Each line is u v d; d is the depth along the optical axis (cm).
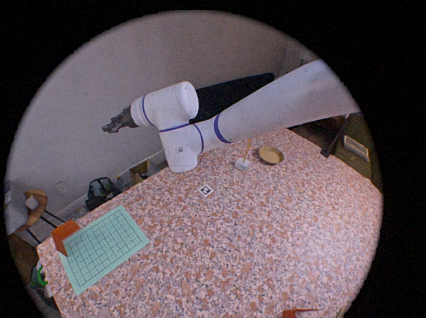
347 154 183.1
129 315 46.6
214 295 50.9
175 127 46.6
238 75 223.3
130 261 56.3
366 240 61.8
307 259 57.8
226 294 51.1
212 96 181.6
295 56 262.2
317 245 61.0
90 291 49.8
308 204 72.5
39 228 141.7
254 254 58.9
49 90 90.4
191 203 71.1
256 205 71.4
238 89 200.6
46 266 53.0
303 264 56.7
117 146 160.0
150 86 145.2
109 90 122.0
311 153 94.9
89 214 66.4
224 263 56.9
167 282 52.8
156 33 115.6
